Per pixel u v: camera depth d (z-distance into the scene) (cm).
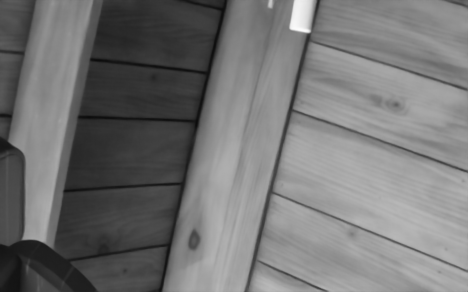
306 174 243.4
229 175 255.3
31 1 182.3
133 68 223.4
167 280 270.1
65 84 181.0
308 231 245.2
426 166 227.2
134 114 230.7
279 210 248.7
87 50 179.7
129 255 250.8
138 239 252.2
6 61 182.4
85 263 233.6
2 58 180.9
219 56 252.3
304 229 245.7
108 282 245.9
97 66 210.6
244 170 250.1
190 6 235.1
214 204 258.9
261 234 252.3
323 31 235.8
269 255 251.9
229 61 250.9
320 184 241.8
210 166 258.0
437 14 220.4
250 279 255.3
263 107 244.9
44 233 188.5
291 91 240.3
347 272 241.3
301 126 242.4
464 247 225.1
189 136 257.4
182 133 253.7
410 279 233.1
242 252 253.6
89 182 223.8
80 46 178.0
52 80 182.7
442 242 227.7
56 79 182.1
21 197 33.7
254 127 247.0
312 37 237.5
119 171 233.6
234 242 254.5
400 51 226.4
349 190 238.1
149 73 230.1
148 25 222.3
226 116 253.5
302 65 239.5
